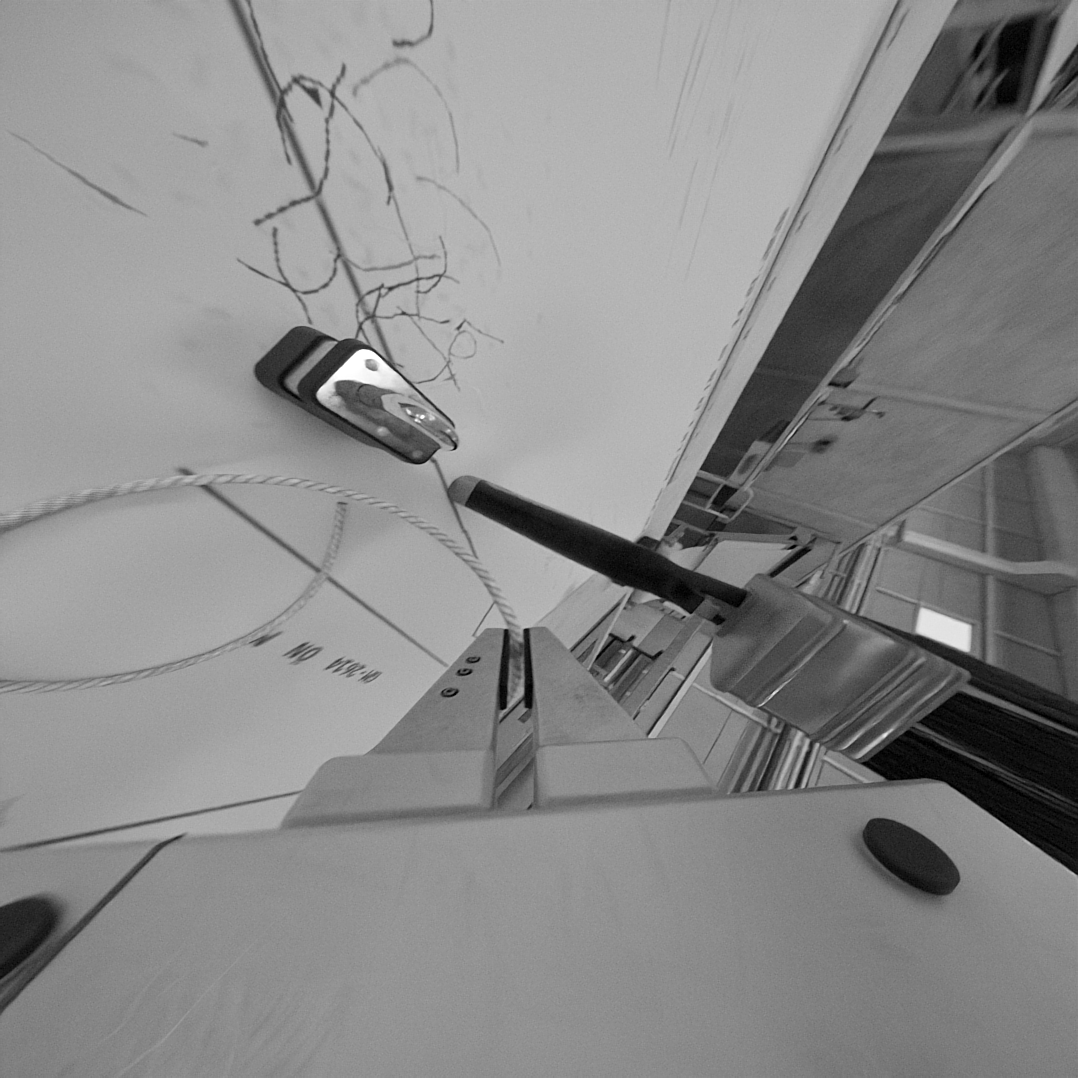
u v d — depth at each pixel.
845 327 2.131
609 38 0.105
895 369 2.141
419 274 0.108
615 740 0.056
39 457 0.077
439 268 0.111
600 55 0.106
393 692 0.291
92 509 0.088
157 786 0.164
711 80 0.140
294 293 0.090
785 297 0.386
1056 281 1.608
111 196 0.063
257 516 0.119
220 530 0.113
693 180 0.168
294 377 0.086
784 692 0.086
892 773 0.078
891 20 0.202
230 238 0.077
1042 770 0.067
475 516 0.215
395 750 0.055
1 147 0.054
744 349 0.397
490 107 0.095
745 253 0.253
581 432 0.244
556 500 0.285
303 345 0.088
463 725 0.061
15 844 0.130
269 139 0.072
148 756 0.149
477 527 0.224
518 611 0.401
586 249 0.148
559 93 0.105
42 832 0.135
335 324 0.100
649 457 0.393
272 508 0.121
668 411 0.344
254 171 0.073
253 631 0.148
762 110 0.172
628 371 0.238
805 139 0.216
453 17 0.080
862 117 0.252
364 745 0.319
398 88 0.081
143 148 0.063
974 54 2.423
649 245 0.175
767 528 3.584
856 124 0.252
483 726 0.061
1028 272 1.632
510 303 0.138
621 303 0.187
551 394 0.193
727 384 0.437
